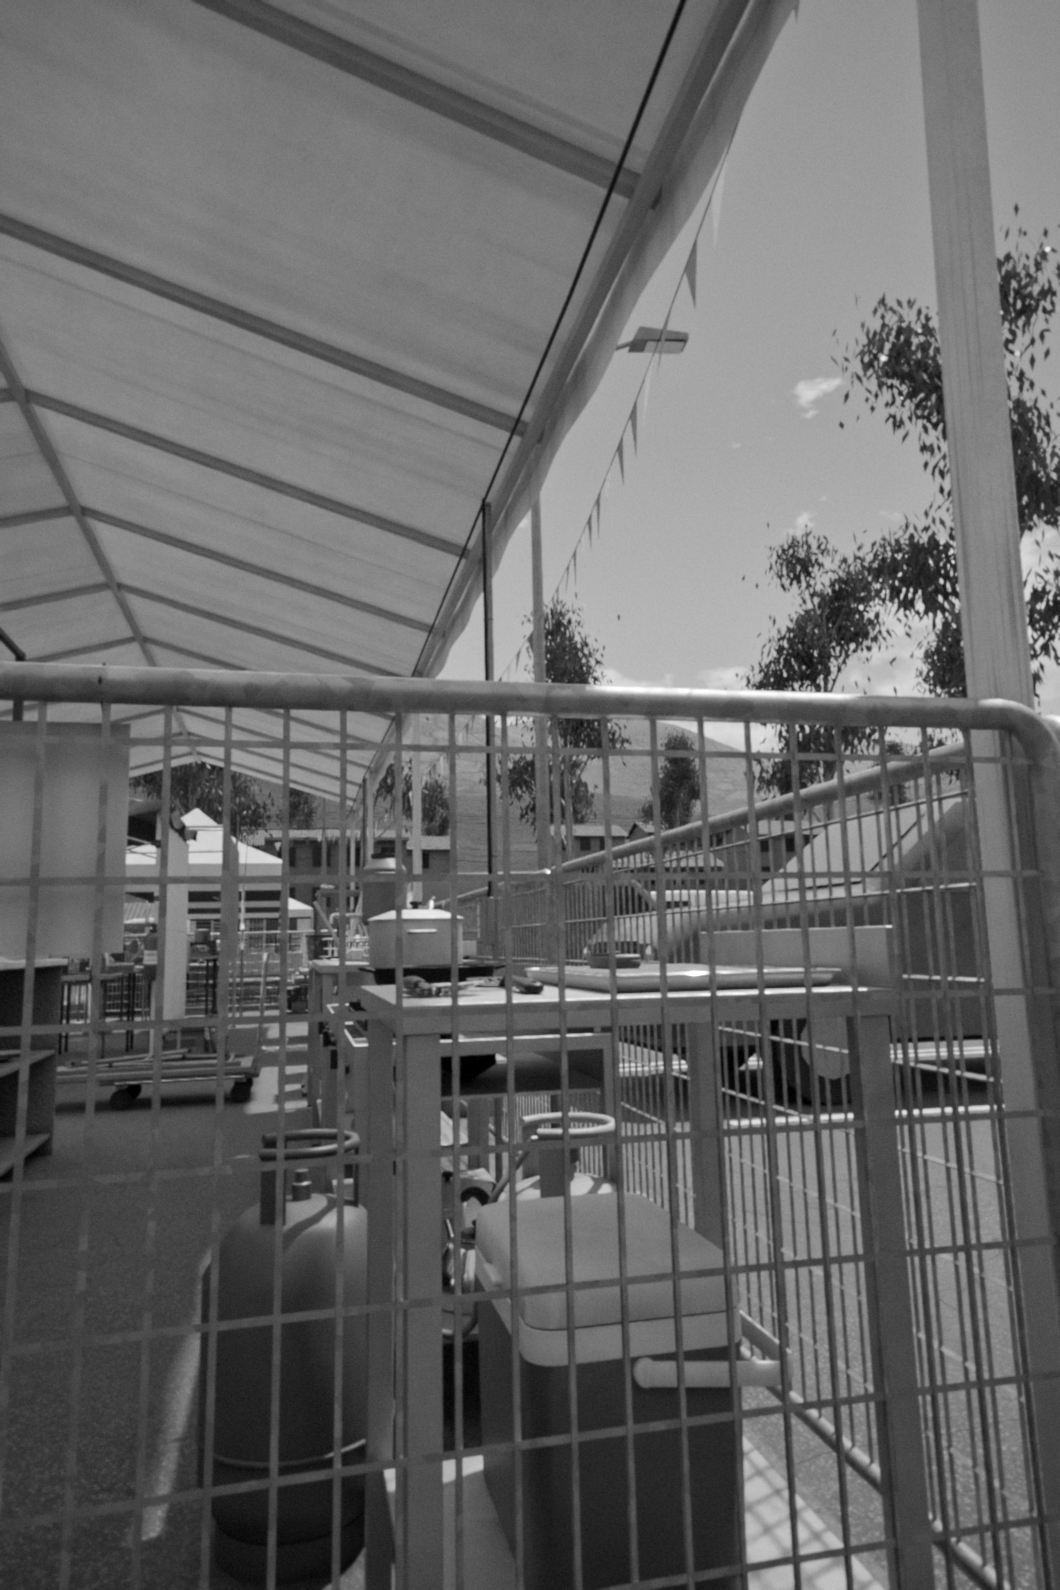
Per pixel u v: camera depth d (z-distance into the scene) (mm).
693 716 1004
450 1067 2278
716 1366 1139
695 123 2308
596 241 2741
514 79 2349
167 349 3807
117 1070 6091
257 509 4994
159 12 2440
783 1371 936
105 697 878
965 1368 1317
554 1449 1103
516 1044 2064
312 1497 1528
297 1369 1544
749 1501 1316
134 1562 799
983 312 1212
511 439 3444
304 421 4035
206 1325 833
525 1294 894
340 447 4164
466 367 3441
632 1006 954
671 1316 1147
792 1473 926
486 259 2905
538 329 3132
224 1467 1543
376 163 2686
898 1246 1131
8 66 2705
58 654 7738
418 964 3138
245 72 2532
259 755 11505
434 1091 1039
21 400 4433
